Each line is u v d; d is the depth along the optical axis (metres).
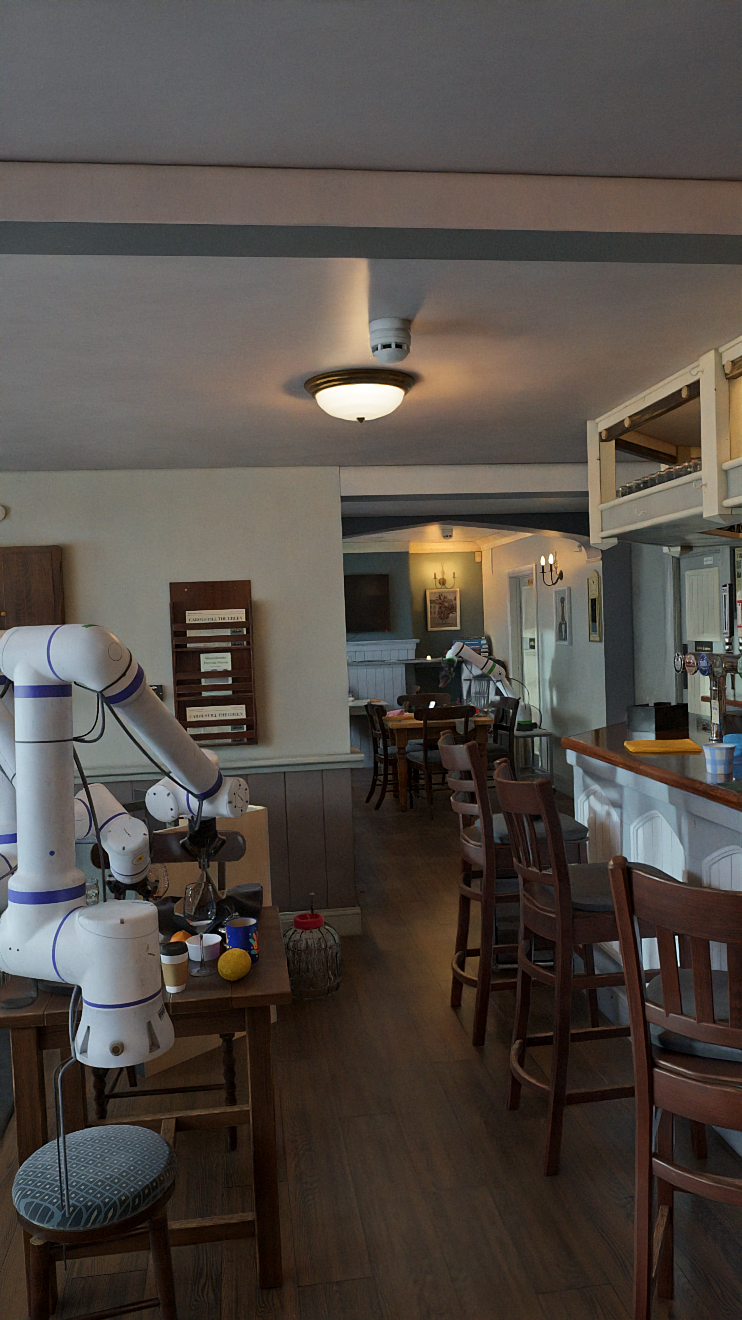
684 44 1.340
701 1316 2.152
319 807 4.886
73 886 1.995
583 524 7.418
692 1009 1.912
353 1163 2.828
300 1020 3.874
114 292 2.240
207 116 1.484
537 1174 2.735
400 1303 2.234
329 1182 2.736
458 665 11.136
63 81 1.373
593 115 1.525
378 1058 3.508
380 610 10.644
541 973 2.791
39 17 1.227
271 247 1.758
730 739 3.376
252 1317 2.206
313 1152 2.896
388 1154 2.869
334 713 4.875
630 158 1.675
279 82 1.399
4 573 4.524
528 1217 2.539
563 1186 2.672
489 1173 2.749
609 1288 2.256
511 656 10.089
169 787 2.374
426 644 11.095
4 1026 2.142
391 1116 3.091
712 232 1.771
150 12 1.227
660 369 3.147
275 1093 3.273
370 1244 2.453
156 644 4.737
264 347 2.731
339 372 3.012
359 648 10.670
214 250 1.761
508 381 3.233
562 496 5.199
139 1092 2.889
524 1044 3.091
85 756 4.713
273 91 1.422
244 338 2.638
